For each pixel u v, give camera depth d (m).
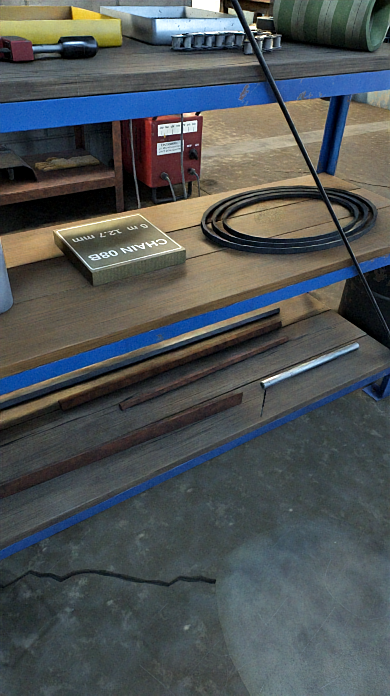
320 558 1.113
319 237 1.112
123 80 0.611
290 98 0.756
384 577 1.085
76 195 2.702
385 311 1.533
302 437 1.394
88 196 2.698
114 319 0.847
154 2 2.628
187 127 2.468
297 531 1.163
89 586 1.044
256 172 3.111
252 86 0.711
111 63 0.656
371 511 1.215
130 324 0.837
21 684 0.903
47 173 2.425
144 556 1.101
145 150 2.473
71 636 0.968
